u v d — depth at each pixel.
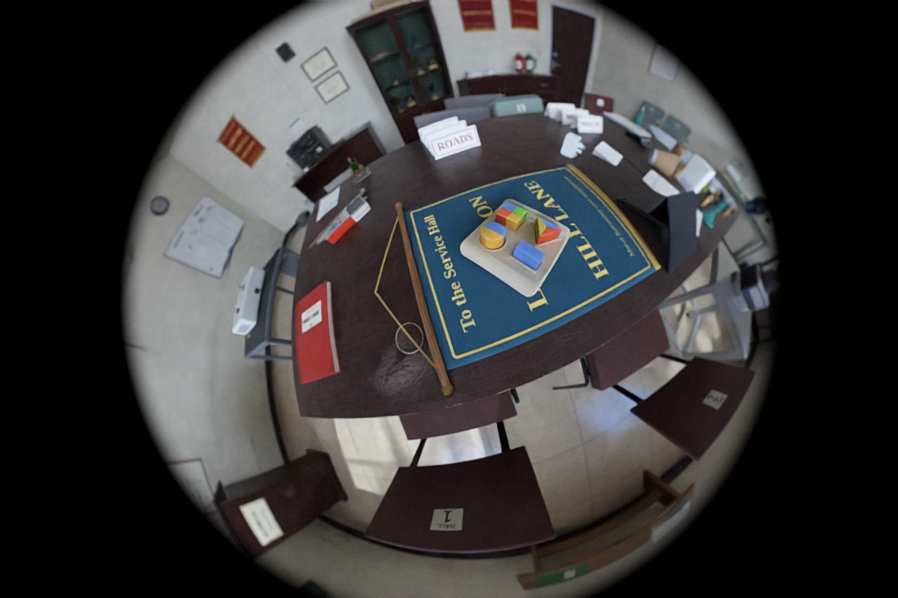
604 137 0.349
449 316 0.287
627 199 0.242
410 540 0.108
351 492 0.779
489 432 0.797
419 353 0.287
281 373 1.375
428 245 0.344
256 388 1.126
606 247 0.251
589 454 0.567
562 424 0.699
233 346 1.008
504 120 0.500
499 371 0.247
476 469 0.276
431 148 0.453
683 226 0.141
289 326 1.530
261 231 1.727
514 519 0.123
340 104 0.993
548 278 0.268
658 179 0.237
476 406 0.460
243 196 1.190
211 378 0.581
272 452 0.859
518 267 0.266
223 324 0.934
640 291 0.208
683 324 0.549
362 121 1.343
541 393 0.797
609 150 0.309
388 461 0.849
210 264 0.805
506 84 1.006
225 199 0.925
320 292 0.381
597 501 0.378
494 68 0.940
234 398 0.773
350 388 0.299
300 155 1.187
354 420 1.003
